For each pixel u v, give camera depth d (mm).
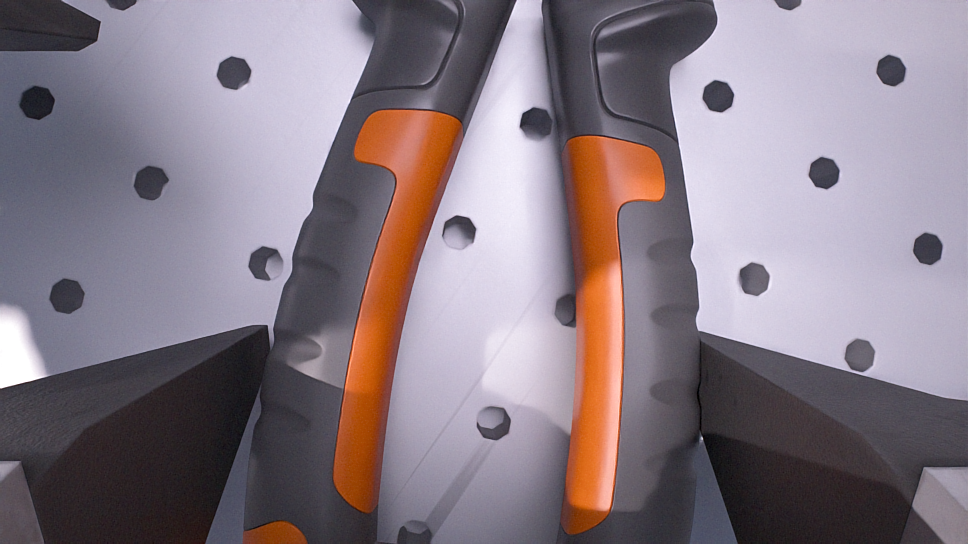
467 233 136
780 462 77
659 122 105
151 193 128
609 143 103
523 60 126
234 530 119
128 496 67
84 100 121
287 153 122
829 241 128
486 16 104
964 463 57
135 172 121
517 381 123
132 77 121
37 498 53
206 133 122
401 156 100
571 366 124
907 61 130
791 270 127
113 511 64
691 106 127
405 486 121
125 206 120
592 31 104
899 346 128
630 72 105
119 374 79
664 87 108
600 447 98
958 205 130
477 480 122
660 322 100
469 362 123
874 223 129
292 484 93
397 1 104
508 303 124
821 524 68
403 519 121
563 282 124
